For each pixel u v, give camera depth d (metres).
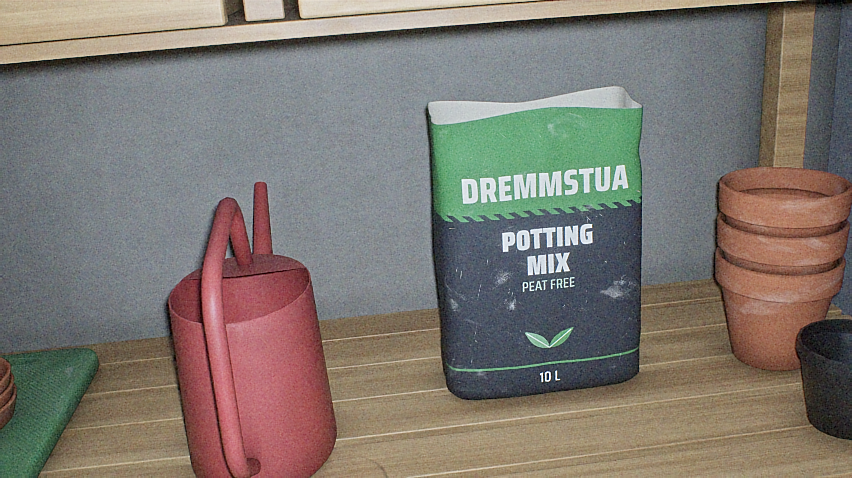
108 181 1.206
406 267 1.301
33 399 1.034
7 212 1.205
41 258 1.233
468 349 0.985
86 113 1.171
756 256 0.968
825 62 1.264
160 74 1.165
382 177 1.249
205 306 0.708
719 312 1.202
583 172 0.925
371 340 1.195
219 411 0.728
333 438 0.931
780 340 1.003
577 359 0.999
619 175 0.931
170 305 0.851
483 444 0.923
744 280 0.988
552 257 0.952
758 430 0.909
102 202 1.216
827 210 0.929
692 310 1.215
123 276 1.256
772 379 1.010
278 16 0.612
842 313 1.292
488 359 0.988
